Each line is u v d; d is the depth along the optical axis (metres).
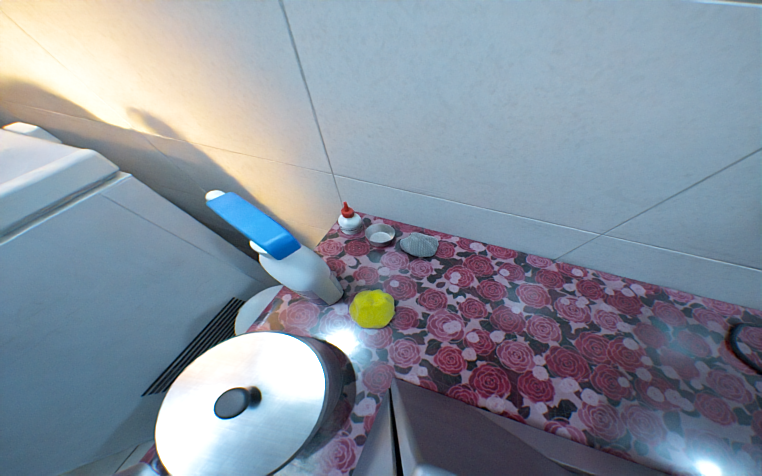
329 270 0.307
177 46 0.299
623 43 0.182
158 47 0.308
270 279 0.992
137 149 0.592
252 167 0.505
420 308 0.395
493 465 0.098
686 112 0.207
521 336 0.373
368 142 0.346
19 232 0.350
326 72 0.271
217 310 0.783
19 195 0.333
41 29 0.340
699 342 0.375
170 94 0.380
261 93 0.325
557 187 0.318
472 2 0.186
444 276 0.433
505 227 0.430
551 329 0.381
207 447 0.208
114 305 0.500
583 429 0.305
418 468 0.077
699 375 0.347
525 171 0.311
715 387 0.338
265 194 0.604
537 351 0.360
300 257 0.252
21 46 0.384
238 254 0.766
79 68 0.389
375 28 0.220
